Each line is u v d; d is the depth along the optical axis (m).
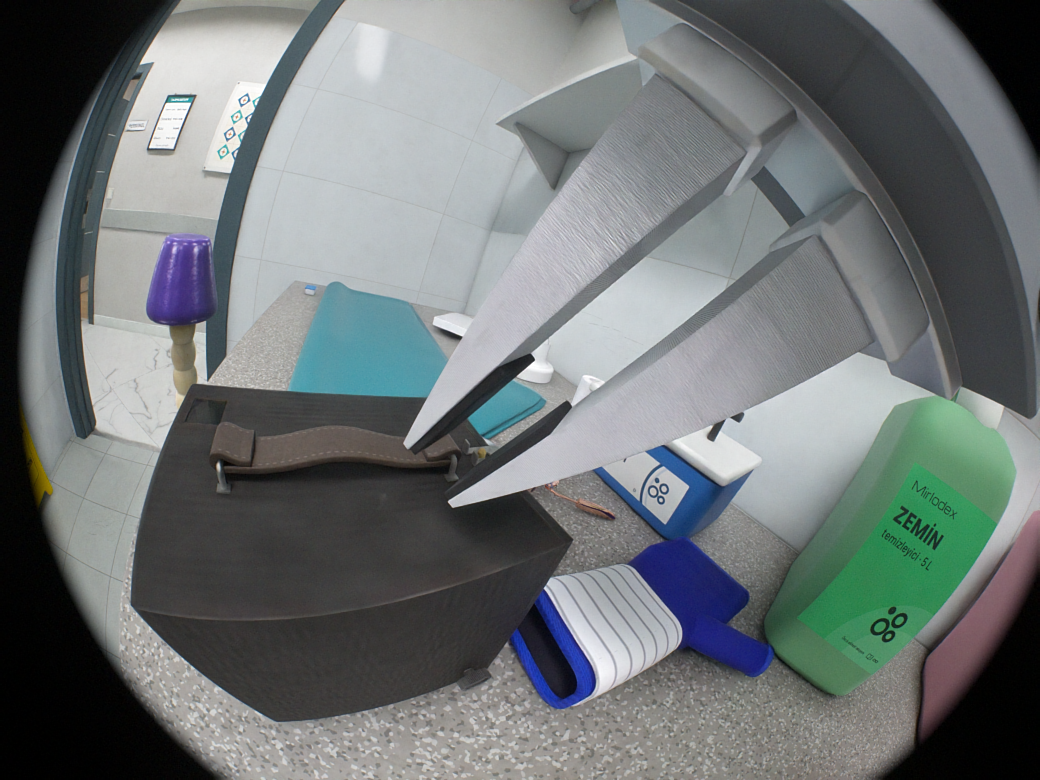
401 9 0.559
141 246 0.831
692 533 0.273
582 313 0.695
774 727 0.075
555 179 0.827
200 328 1.390
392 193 0.902
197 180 0.993
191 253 0.078
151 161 0.621
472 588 0.065
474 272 1.192
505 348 0.052
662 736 0.086
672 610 0.146
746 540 0.303
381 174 0.852
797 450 0.330
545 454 0.053
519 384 0.527
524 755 0.071
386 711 0.073
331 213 0.817
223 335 0.715
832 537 0.166
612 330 0.621
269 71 0.940
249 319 0.774
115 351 0.707
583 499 0.283
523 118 0.664
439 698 0.091
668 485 0.279
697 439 0.300
